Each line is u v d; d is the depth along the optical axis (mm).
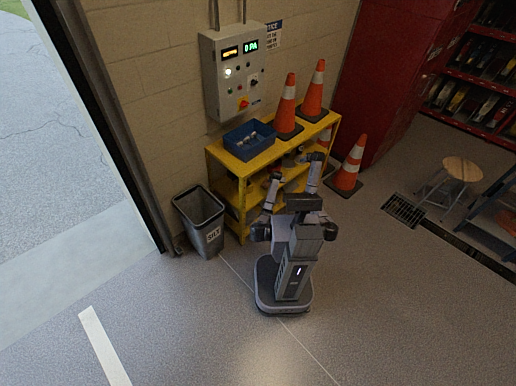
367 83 2499
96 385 1684
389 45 2198
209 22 1384
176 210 2125
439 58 2366
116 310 1992
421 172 3184
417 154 3417
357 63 2472
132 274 2185
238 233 2333
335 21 2133
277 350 1857
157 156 1665
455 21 2047
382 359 1846
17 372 1713
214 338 1892
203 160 1996
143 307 2014
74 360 1769
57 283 2110
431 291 2191
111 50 1144
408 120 3021
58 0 855
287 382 1735
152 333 1897
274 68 1950
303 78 2288
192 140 1797
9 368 1725
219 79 1466
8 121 3540
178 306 2029
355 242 2481
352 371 1791
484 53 3613
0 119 3563
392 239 2521
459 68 3518
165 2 1182
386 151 3196
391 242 2497
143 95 1364
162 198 1925
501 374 1814
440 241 2527
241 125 1907
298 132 2045
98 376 1716
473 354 1890
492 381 1785
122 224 2511
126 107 1339
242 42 1428
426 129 3817
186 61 1422
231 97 1612
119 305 2017
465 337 1963
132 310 1996
